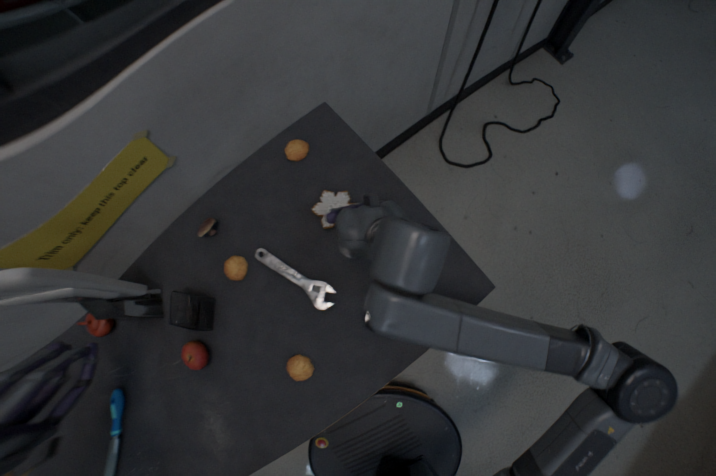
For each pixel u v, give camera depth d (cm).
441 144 161.2
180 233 73.8
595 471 120.9
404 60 100.9
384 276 37.0
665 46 192.1
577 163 162.4
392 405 109.6
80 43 36.8
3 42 151.5
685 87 181.9
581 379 36.9
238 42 53.3
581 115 170.9
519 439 127.0
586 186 159.0
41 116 37.0
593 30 193.8
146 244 79.6
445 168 160.1
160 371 65.0
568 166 161.7
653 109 175.9
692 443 124.3
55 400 62.1
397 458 103.9
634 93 178.8
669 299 142.6
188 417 62.4
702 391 130.2
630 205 156.8
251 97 69.5
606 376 36.6
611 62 185.5
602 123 170.2
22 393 37.0
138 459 59.0
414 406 109.5
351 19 68.9
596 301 143.6
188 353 61.0
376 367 67.0
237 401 64.3
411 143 163.3
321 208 74.6
